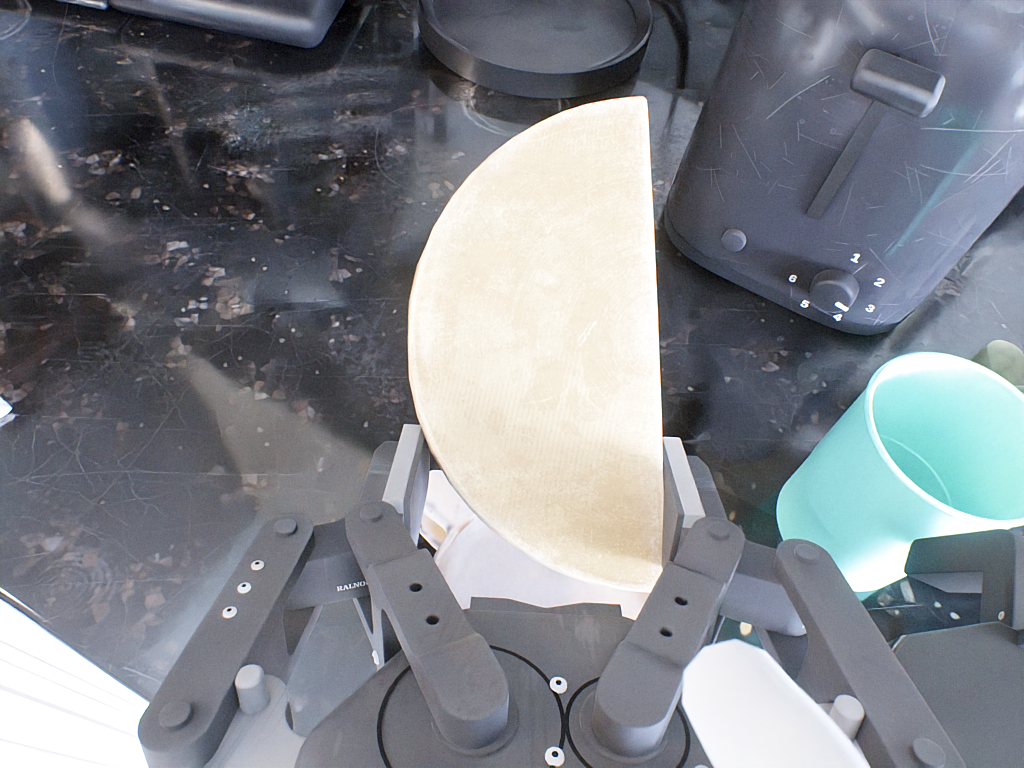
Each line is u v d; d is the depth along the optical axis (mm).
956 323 438
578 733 121
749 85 347
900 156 329
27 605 302
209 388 366
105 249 408
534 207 197
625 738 114
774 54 330
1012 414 291
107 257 405
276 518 164
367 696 126
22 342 370
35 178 432
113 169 442
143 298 392
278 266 413
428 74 523
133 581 311
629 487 190
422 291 196
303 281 409
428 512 287
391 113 495
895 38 299
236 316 391
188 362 373
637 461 190
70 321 380
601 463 190
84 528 321
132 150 452
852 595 150
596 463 190
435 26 516
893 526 280
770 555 167
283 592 146
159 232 418
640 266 195
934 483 334
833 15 305
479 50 517
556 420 191
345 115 489
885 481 270
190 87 490
